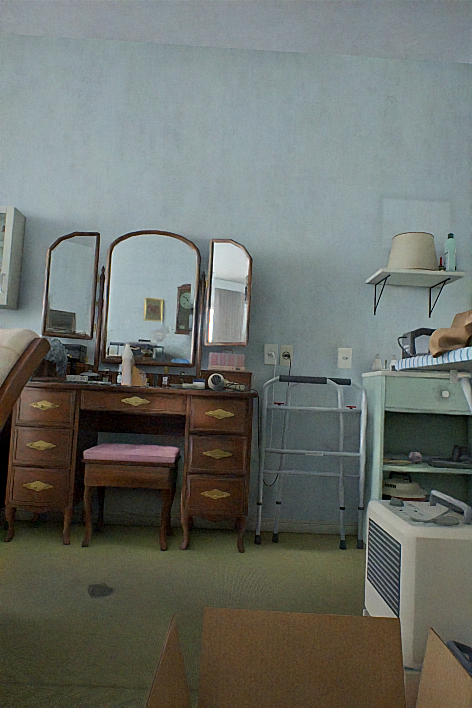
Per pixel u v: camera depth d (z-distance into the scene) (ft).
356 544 8.597
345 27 9.153
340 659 2.354
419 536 3.420
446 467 8.279
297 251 9.580
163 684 1.850
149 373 9.243
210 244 9.299
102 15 9.161
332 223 9.638
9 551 7.346
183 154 9.669
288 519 9.181
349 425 9.357
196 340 9.407
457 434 9.322
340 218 9.649
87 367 8.826
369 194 9.698
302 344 9.449
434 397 8.244
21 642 4.786
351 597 6.281
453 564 3.409
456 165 9.783
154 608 5.678
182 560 7.336
